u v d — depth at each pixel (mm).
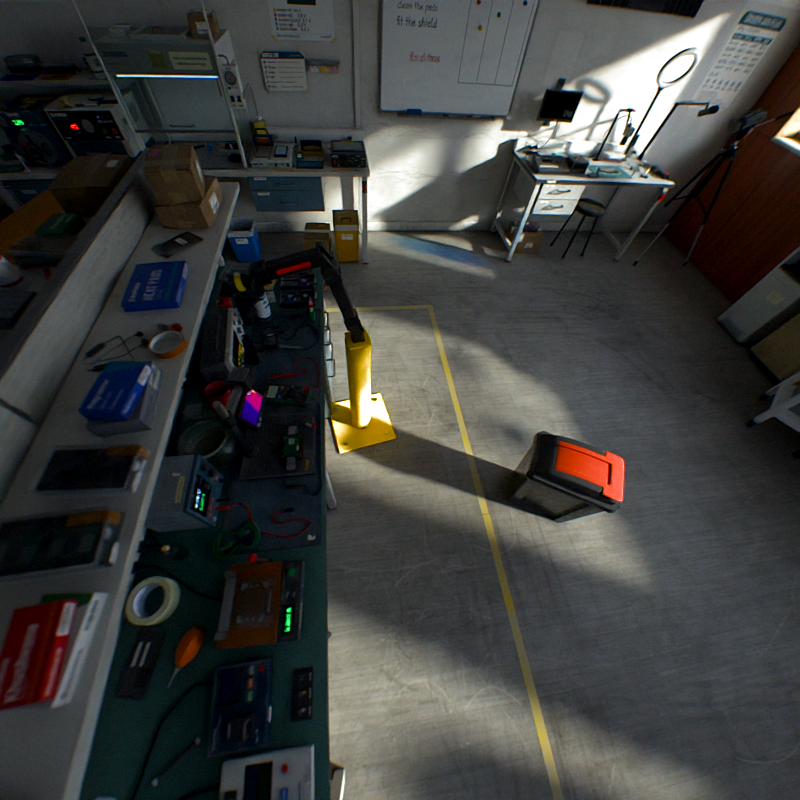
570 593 1638
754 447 2187
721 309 3017
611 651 1511
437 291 2889
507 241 3158
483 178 3075
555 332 2691
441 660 1461
